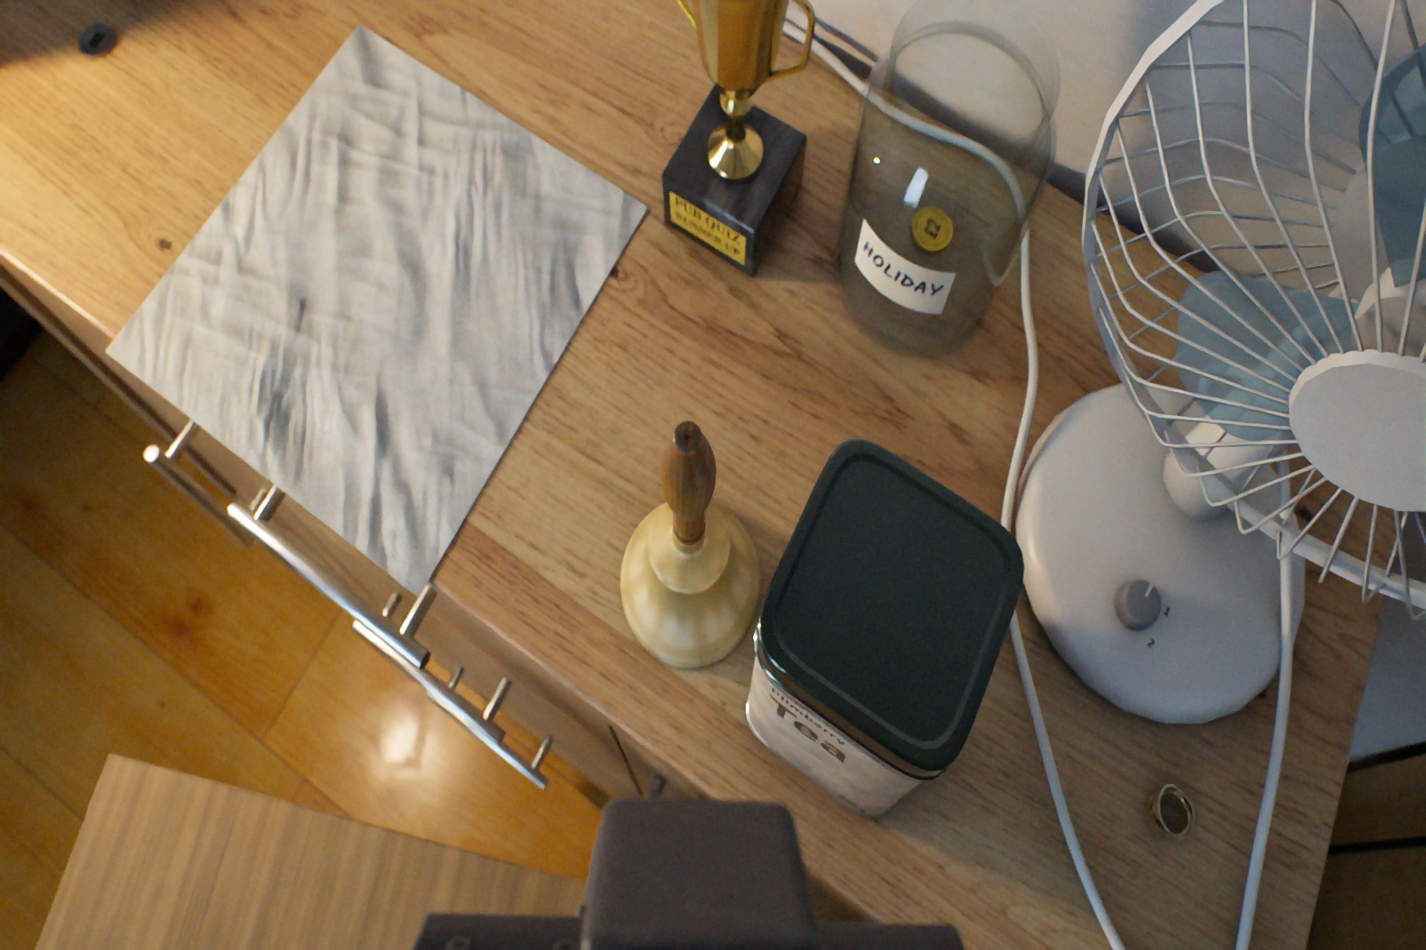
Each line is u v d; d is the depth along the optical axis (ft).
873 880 1.543
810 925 0.385
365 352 1.848
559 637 1.671
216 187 1.980
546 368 1.843
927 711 1.175
